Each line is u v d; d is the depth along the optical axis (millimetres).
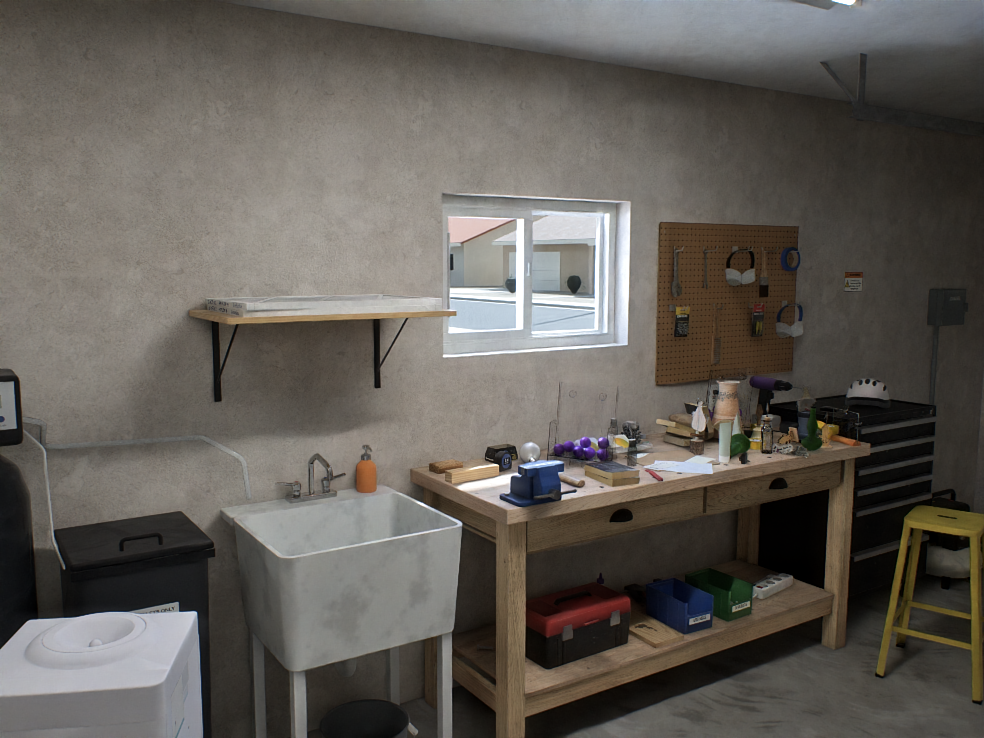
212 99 2712
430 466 3171
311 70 2872
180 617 1673
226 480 2863
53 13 2455
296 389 2960
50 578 2606
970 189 5035
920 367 4951
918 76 3766
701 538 4120
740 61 3489
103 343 2617
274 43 2797
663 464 3272
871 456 3972
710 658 3695
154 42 2605
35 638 1548
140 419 2697
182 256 2713
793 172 4199
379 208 3054
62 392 2570
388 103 3031
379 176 3042
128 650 1509
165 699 1432
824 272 4404
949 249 4984
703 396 4027
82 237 2556
